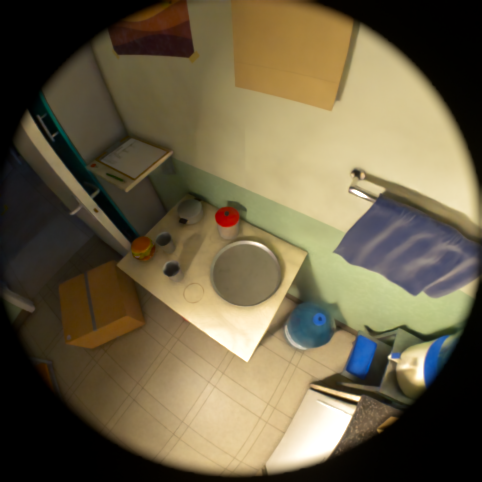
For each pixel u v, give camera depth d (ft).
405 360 2.671
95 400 4.153
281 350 4.726
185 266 3.242
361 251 2.185
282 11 1.123
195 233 3.564
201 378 4.462
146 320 5.181
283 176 2.444
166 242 3.397
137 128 3.364
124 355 4.730
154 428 3.899
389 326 3.595
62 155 3.594
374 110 1.430
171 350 4.794
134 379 4.447
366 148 1.679
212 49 1.728
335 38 1.107
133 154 3.265
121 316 4.284
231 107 2.119
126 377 4.466
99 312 4.350
